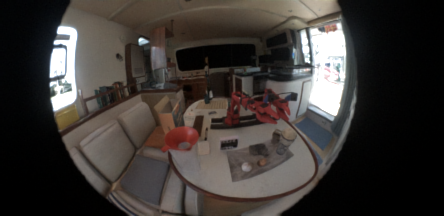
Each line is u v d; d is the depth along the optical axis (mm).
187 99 2363
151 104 999
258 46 2305
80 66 227
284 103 240
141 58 1155
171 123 349
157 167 398
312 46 776
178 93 1052
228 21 1344
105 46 543
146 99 993
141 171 311
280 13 831
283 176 99
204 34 1933
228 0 789
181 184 299
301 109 943
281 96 973
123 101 672
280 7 681
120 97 684
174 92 963
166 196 165
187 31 1632
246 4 833
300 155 136
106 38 533
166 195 173
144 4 599
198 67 2651
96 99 413
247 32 1879
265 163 206
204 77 2284
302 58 1055
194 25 1413
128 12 591
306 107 936
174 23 1212
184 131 328
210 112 838
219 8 941
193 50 2441
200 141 477
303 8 419
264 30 1622
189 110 942
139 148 580
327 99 770
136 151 526
